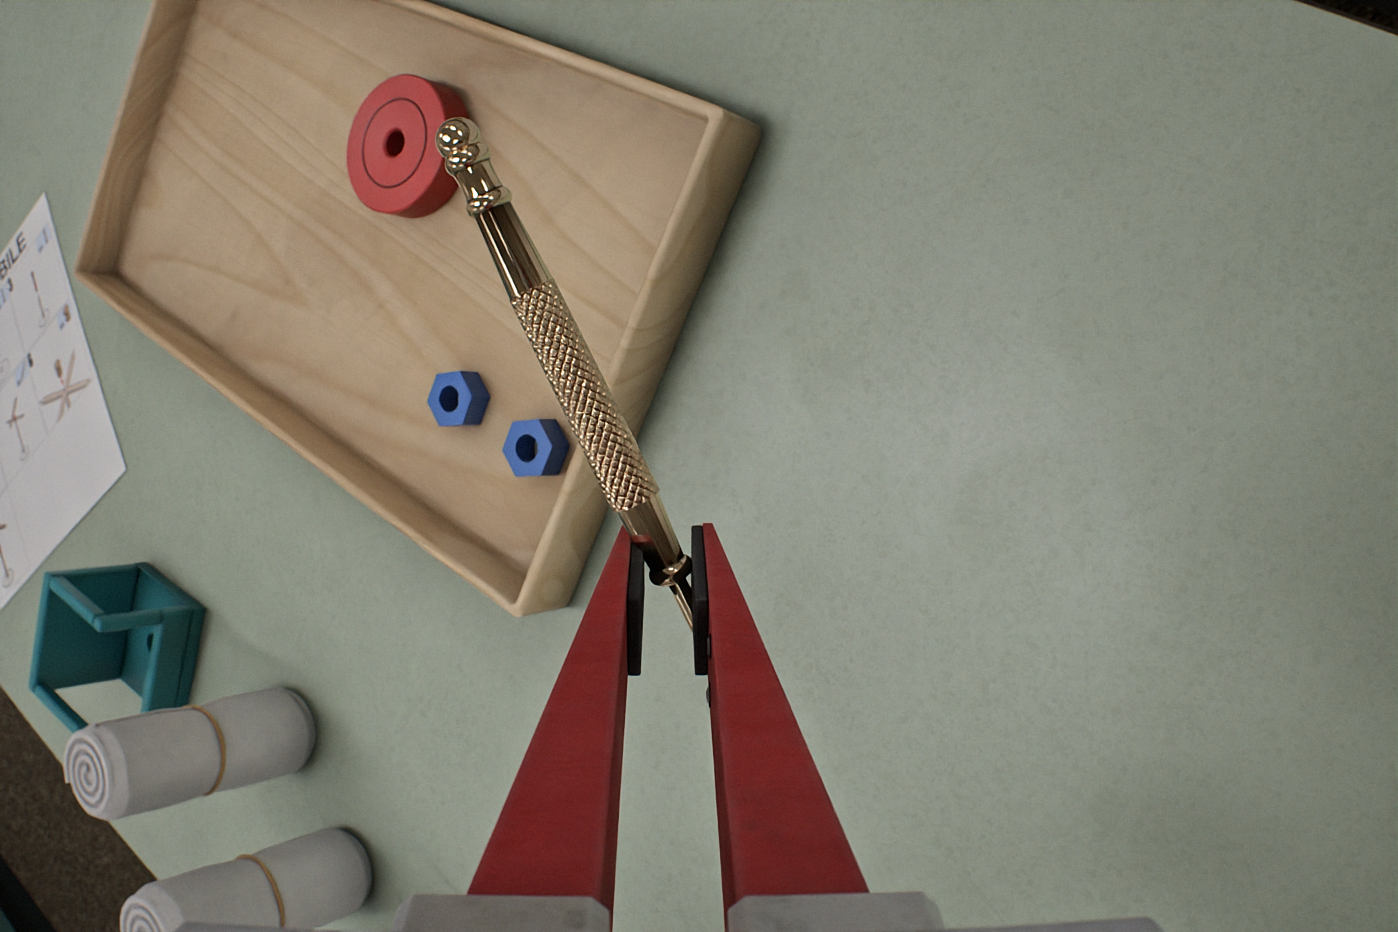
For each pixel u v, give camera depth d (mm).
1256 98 323
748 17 411
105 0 636
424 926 91
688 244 404
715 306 420
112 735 450
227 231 560
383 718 511
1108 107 346
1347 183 310
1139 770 343
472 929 91
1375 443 308
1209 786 332
